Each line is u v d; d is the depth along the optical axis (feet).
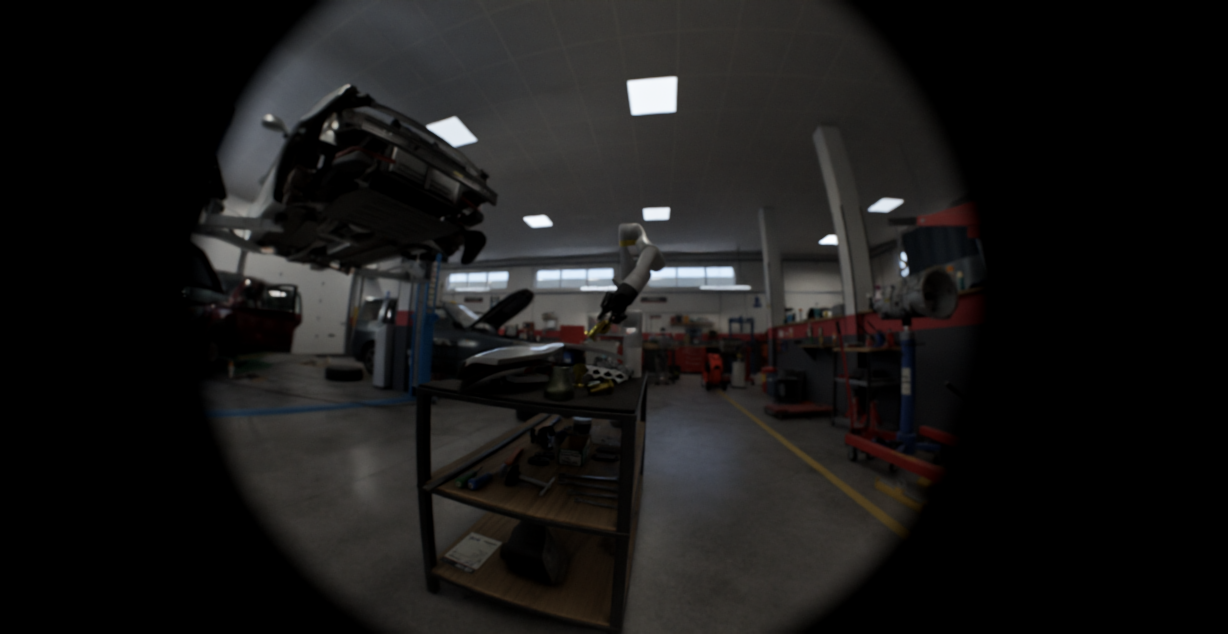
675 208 20.756
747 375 20.860
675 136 12.949
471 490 2.603
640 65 9.072
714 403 14.075
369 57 7.843
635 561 3.302
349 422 7.665
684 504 4.815
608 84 10.087
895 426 6.595
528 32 7.788
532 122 12.398
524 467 3.305
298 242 8.583
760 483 5.338
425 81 9.486
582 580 2.567
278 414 6.769
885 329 7.680
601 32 7.800
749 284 29.696
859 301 9.142
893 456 4.251
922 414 5.652
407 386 13.545
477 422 9.760
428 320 12.710
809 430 8.506
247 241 7.199
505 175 17.046
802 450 6.858
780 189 16.512
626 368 4.018
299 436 5.742
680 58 8.571
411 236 7.838
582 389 3.198
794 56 7.509
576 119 12.191
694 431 9.506
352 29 6.547
